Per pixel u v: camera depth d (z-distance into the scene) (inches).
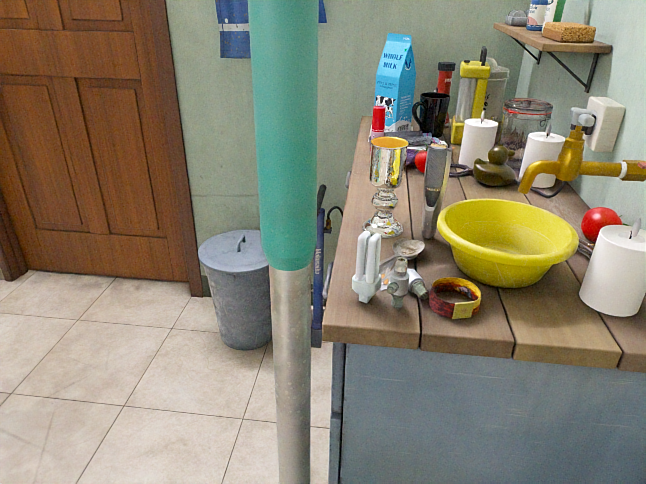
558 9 40.83
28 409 61.41
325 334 25.07
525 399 25.88
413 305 26.28
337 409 28.64
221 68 64.42
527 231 30.72
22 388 64.50
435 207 31.46
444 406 26.86
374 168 31.38
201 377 66.59
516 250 31.16
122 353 70.65
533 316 25.53
